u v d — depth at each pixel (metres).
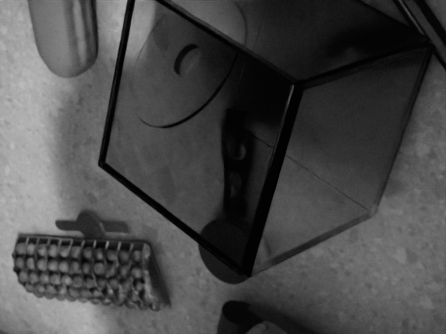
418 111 0.411
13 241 0.609
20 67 0.544
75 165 0.549
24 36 0.533
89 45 0.491
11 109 0.562
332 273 0.470
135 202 0.532
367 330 0.471
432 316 0.446
